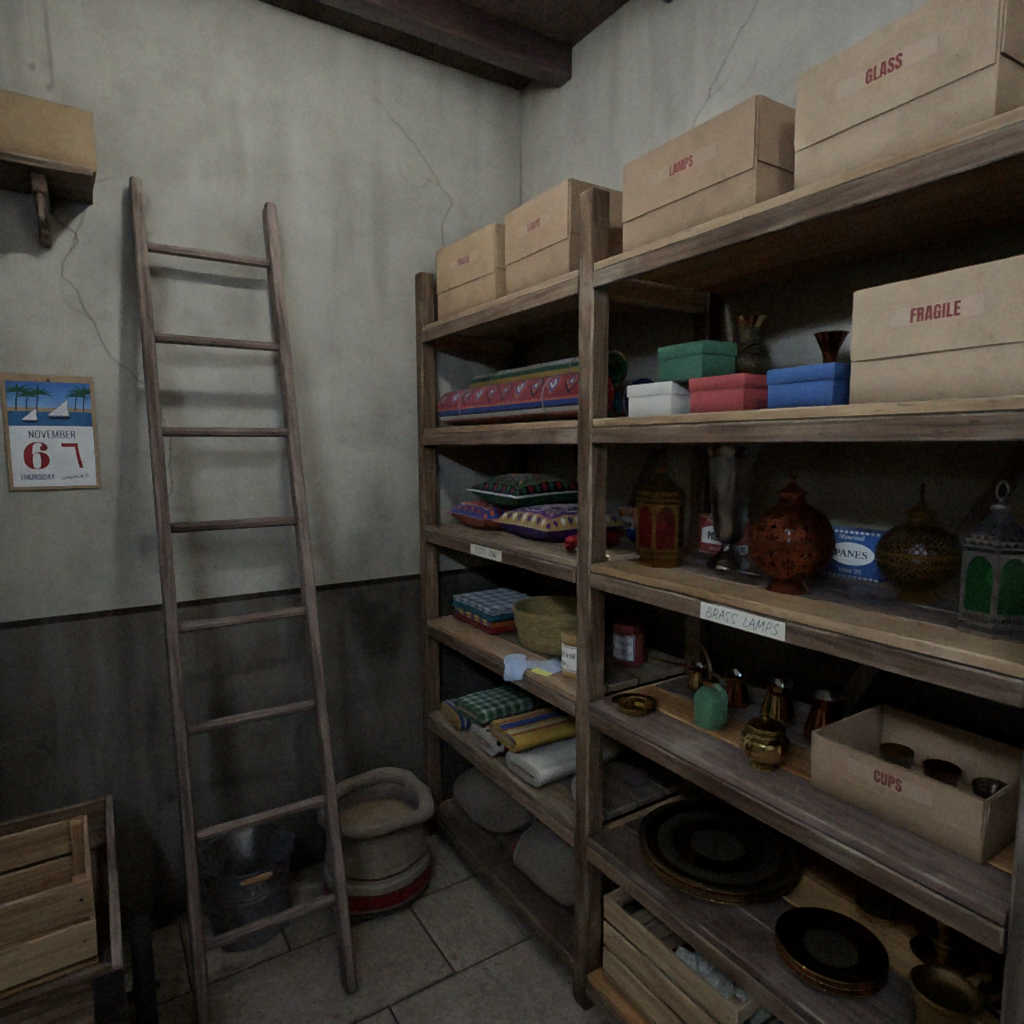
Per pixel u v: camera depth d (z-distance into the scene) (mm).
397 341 2451
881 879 1085
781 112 1283
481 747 2285
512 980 1934
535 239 1878
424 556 2544
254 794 2313
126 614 2050
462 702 2384
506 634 2346
